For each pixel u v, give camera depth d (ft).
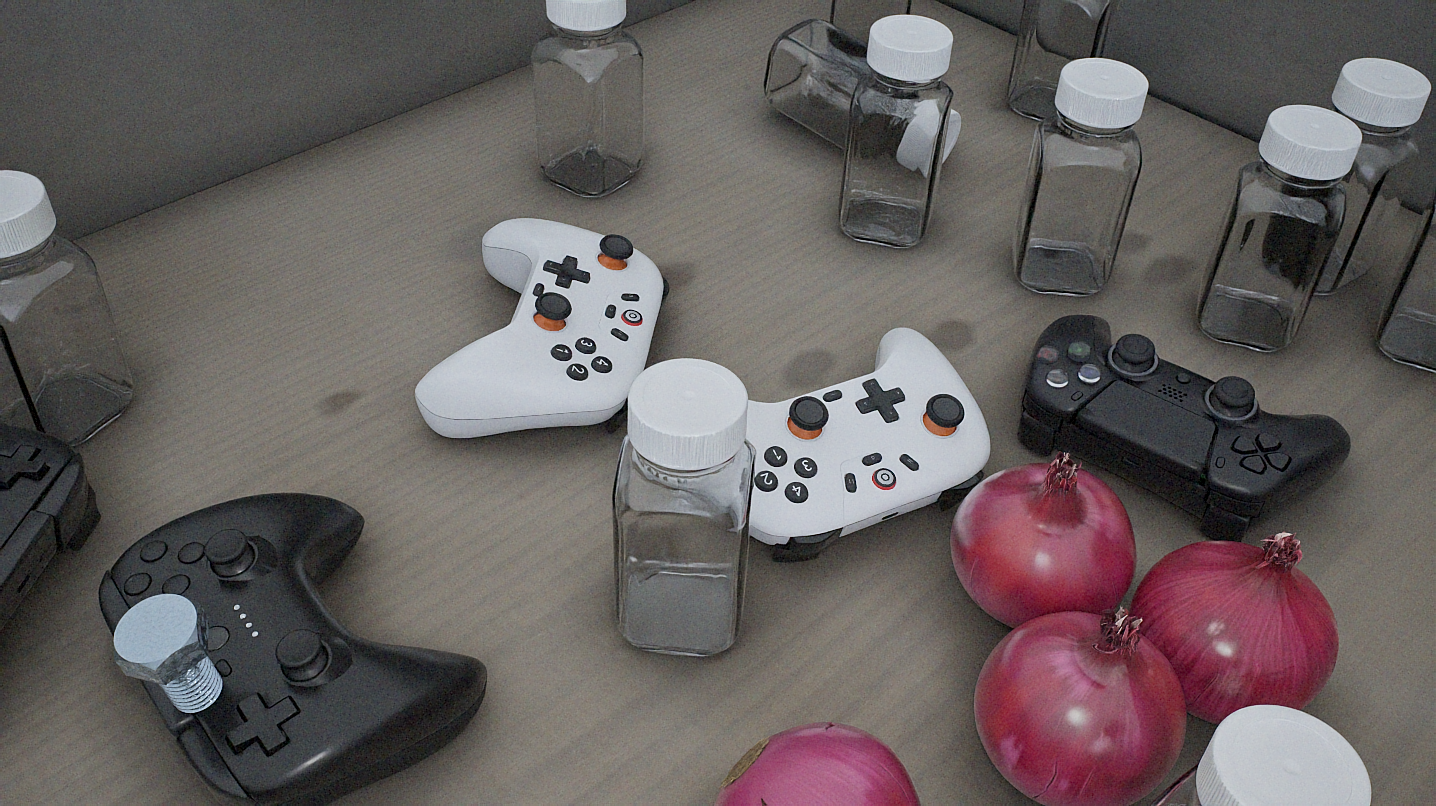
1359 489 2.214
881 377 2.150
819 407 2.050
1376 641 1.977
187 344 2.372
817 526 1.978
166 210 2.675
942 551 2.076
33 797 1.703
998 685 1.682
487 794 1.731
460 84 3.066
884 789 1.483
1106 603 1.841
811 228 2.716
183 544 1.820
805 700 1.859
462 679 1.737
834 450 2.053
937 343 2.456
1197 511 2.102
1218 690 1.732
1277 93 2.970
